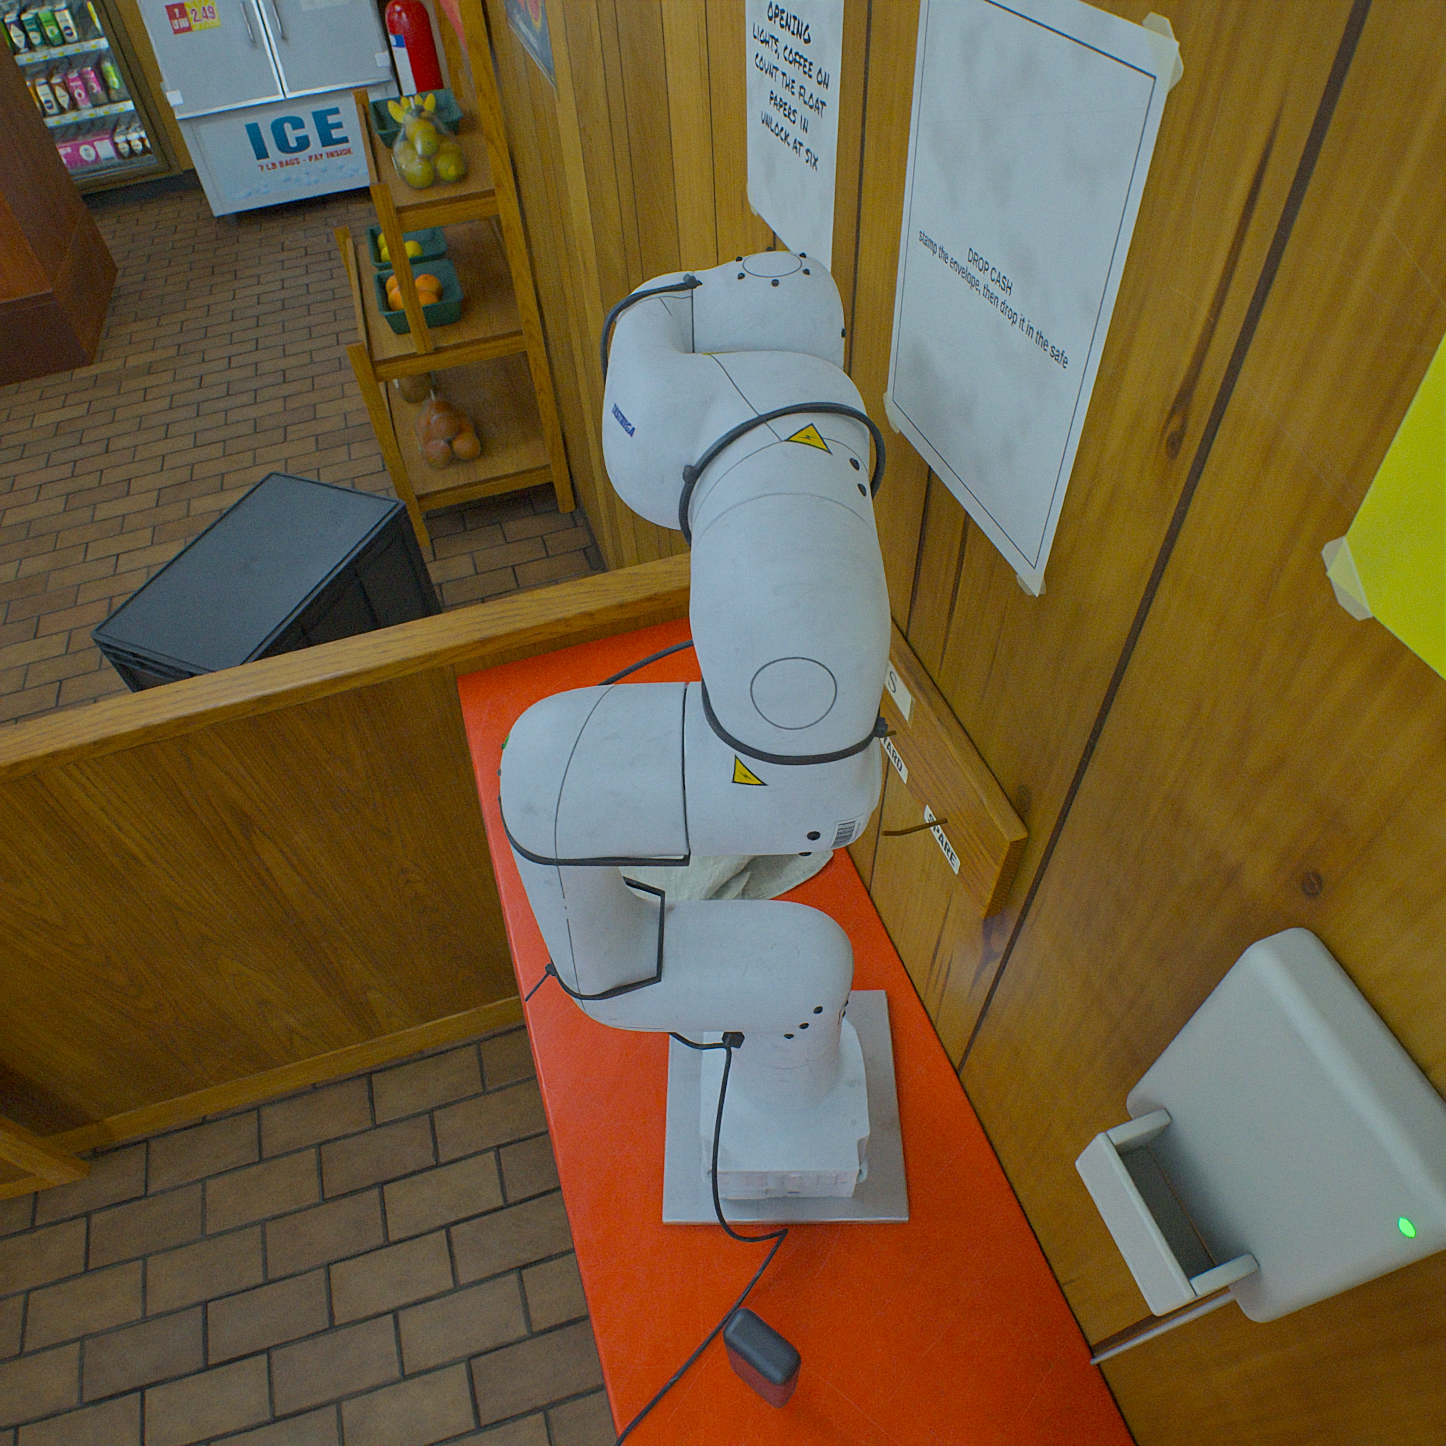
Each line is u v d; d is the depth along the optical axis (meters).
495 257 2.660
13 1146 1.368
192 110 3.936
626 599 1.112
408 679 1.112
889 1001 0.845
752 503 0.370
